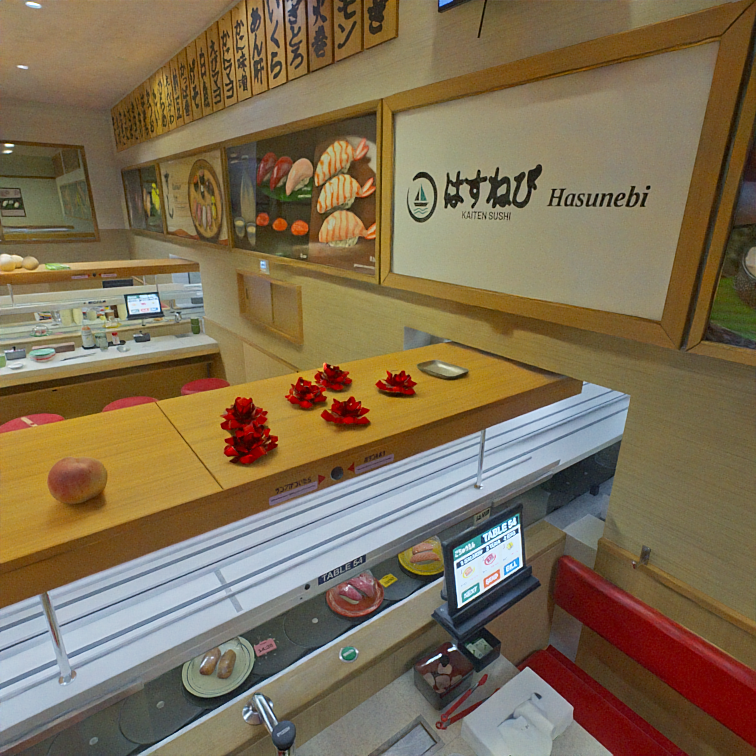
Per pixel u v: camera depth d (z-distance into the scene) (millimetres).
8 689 768
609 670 1443
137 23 2943
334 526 1170
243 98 2681
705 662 1153
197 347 3780
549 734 944
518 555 1146
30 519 764
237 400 1092
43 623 889
